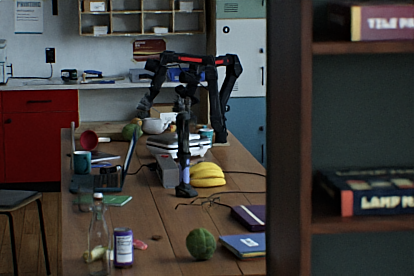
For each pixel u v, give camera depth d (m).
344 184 2.318
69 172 5.384
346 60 2.491
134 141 4.940
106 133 6.298
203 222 4.374
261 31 8.592
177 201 4.743
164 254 3.918
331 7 2.396
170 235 4.178
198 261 3.826
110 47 8.997
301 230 2.204
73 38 8.953
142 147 6.051
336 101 2.503
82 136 6.005
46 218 7.764
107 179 5.117
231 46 8.582
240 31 8.573
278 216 2.424
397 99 2.518
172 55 6.045
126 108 9.053
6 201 6.082
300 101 2.168
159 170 5.189
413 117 2.528
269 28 2.471
